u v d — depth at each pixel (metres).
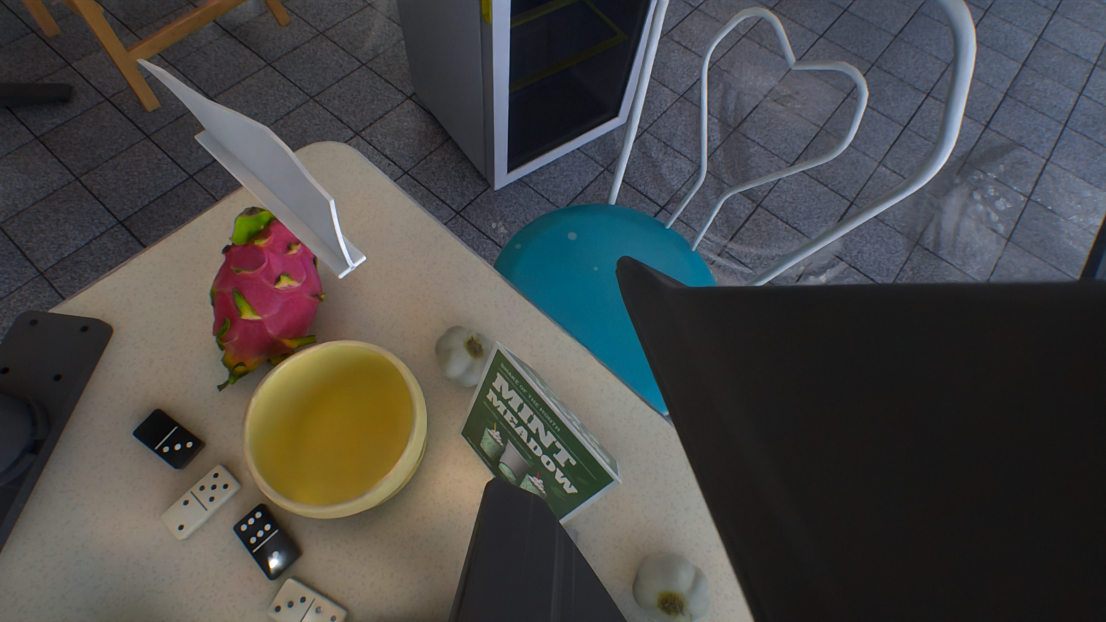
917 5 1.903
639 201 1.427
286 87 1.523
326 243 0.298
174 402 0.386
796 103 1.636
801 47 1.756
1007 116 1.675
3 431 0.333
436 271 0.449
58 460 0.364
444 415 0.396
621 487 0.381
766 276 0.715
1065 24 1.912
